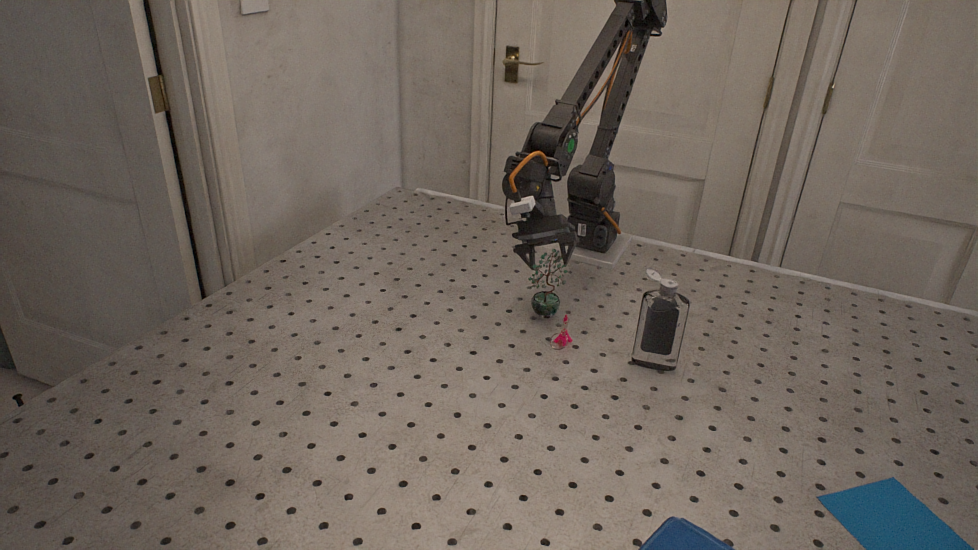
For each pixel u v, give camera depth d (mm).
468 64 1983
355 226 1561
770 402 1047
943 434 997
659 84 1787
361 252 1446
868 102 1605
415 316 1236
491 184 2130
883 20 1523
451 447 933
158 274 1638
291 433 945
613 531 816
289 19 1581
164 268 1619
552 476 892
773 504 864
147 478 861
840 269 1803
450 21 1949
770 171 1748
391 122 2117
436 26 1973
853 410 1038
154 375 1047
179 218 1544
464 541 795
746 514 847
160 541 778
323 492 852
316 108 1751
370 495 851
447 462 907
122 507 819
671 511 847
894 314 1301
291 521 810
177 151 1499
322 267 1379
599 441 955
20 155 1637
